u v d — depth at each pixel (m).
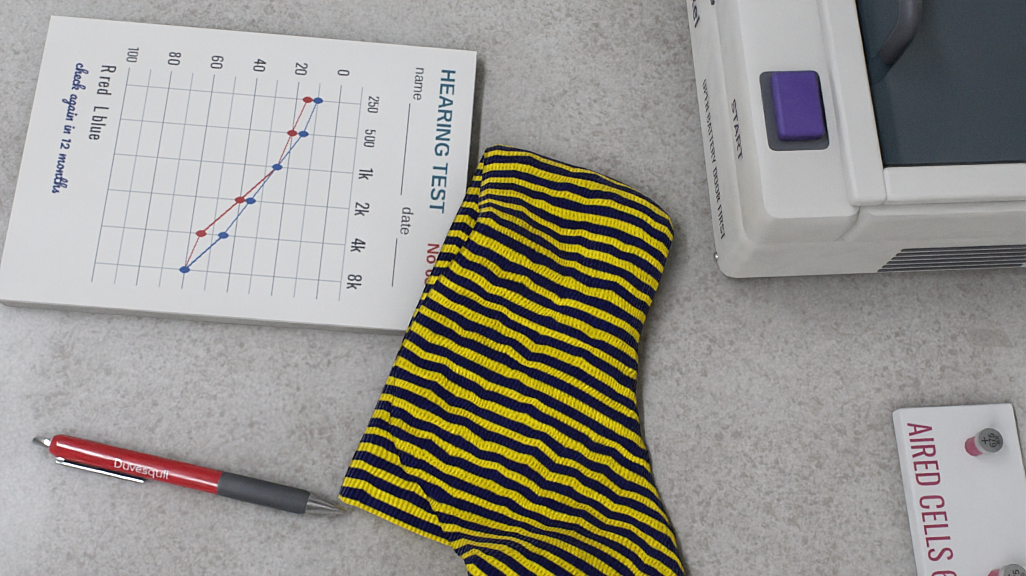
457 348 0.528
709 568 0.528
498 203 0.538
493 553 0.488
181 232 0.549
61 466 0.525
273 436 0.534
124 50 0.575
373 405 0.541
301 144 0.566
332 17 0.598
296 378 0.542
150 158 0.559
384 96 0.576
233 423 0.535
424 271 0.550
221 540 0.519
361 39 0.596
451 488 0.515
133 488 0.524
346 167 0.563
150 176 0.556
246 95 0.571
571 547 0.500
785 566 0.530
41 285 0.538
